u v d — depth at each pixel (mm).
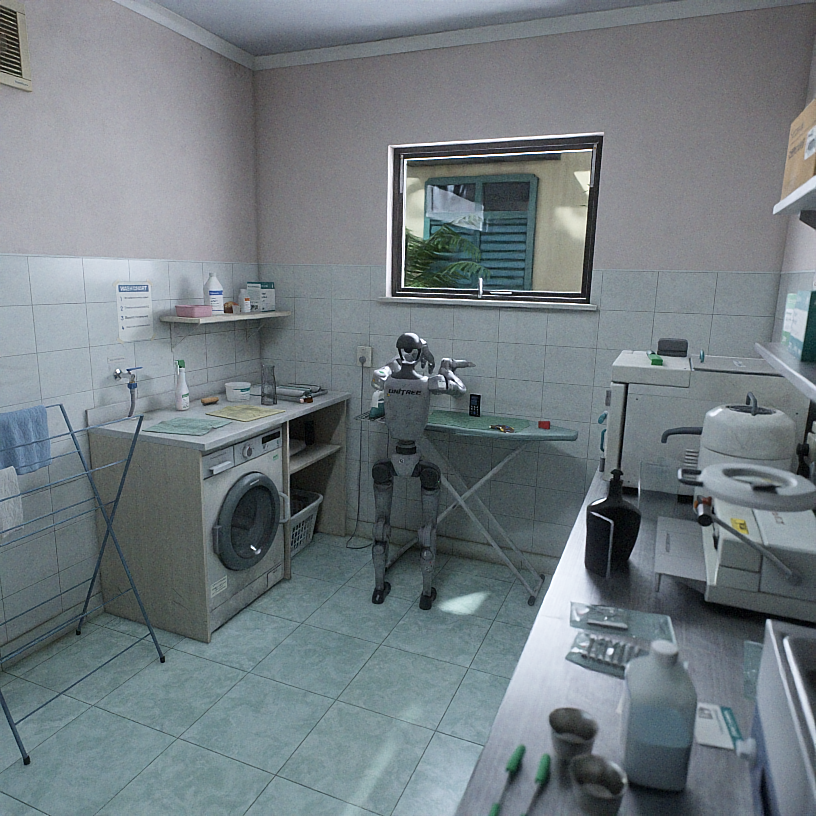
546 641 1205
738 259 2807
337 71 3375
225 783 1979
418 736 2198
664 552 1478
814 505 992
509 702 1030
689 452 1965
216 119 3330
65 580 2744
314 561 3509
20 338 2442
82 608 2832
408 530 3711
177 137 3089
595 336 3104
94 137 2658
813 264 2123
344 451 3725
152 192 2978
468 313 3335
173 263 3146
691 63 2741
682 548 1502
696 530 1612
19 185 2379
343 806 1904
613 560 1557
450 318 3379
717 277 2851
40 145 2440
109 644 2695
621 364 2011
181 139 3115
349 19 2955
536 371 3250
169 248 3113
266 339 3864
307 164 3543
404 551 3426
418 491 3645
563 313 3144
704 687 1079
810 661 809
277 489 3141
